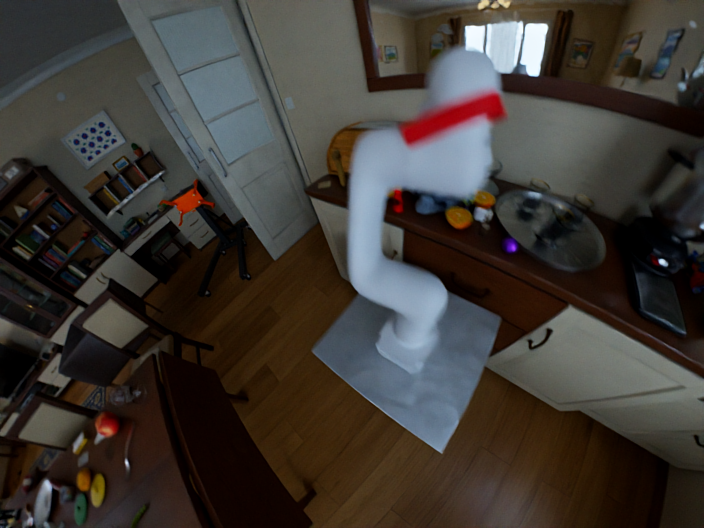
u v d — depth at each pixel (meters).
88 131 1.120
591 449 0.450
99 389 1.286
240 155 1.223
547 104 0.362
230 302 1.686
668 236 0.192
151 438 0.376
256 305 1.595
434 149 0.172
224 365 1.287
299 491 0.712
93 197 1.371
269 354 1.285
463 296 0.629
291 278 1.700
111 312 0.740
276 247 1.826
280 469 0.799
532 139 0.462
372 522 0.569
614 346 0.269
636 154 0.245
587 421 0.534
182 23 0.559
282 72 0.939
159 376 0.542
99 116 1.140
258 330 1.432
